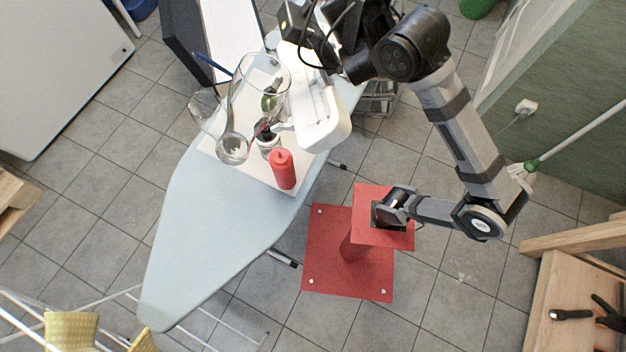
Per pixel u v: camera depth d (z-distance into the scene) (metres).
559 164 1.631
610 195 1.651
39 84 1.645
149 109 1.960
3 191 1.608
